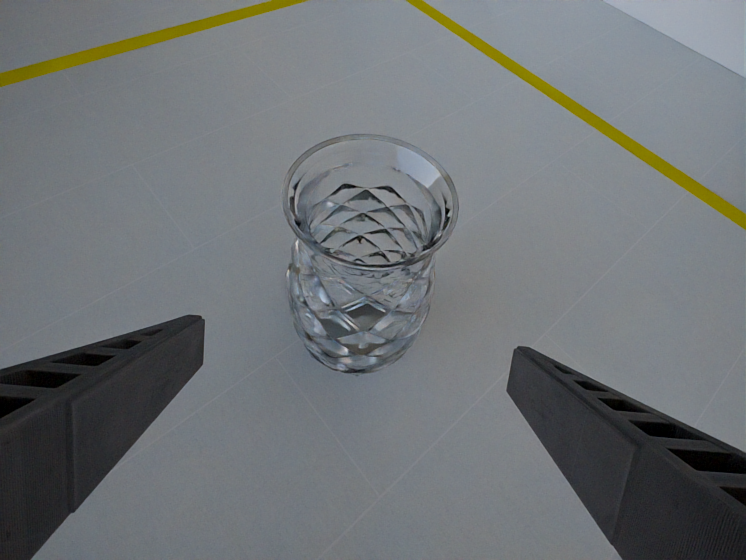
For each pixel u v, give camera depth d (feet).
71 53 1.290
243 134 1.181
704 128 1.440
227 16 1.492
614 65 1.601
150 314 0.866
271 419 0.781
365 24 1.566
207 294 0.904
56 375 0.221
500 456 0.790
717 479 0.188
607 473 0.235
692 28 1.699
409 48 1.510
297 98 1.291
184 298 0.893
